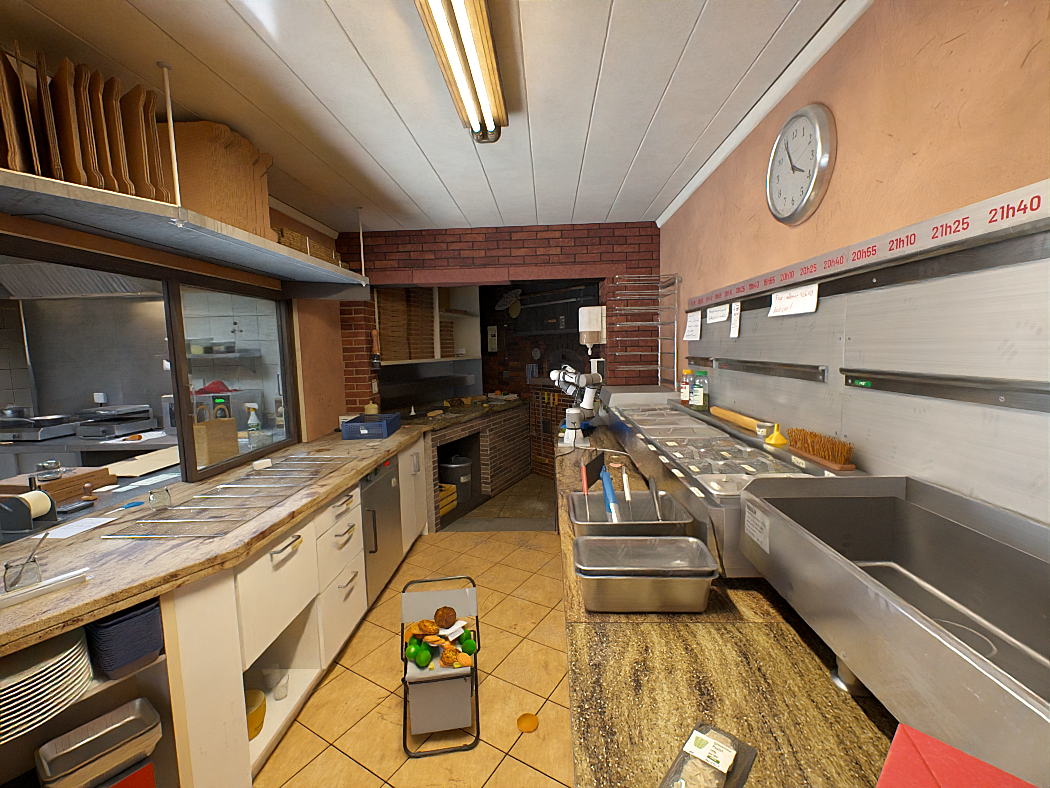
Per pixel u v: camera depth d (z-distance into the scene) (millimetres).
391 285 3630
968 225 924
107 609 1164
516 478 5119
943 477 995
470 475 4449
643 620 1030
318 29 1295
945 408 987
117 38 1312
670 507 1389
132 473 2343
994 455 880
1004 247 842
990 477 889
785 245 1636
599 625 1016
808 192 1409
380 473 2711
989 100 877
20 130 1278
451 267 3516
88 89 1363
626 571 1033
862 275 1223
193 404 2111
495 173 2403
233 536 1511
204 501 1877
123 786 1191
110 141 1408
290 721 1851
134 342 3784
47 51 1360
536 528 3785
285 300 2920
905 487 1073
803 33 1364
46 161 1497
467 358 5108
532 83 1588
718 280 2283
